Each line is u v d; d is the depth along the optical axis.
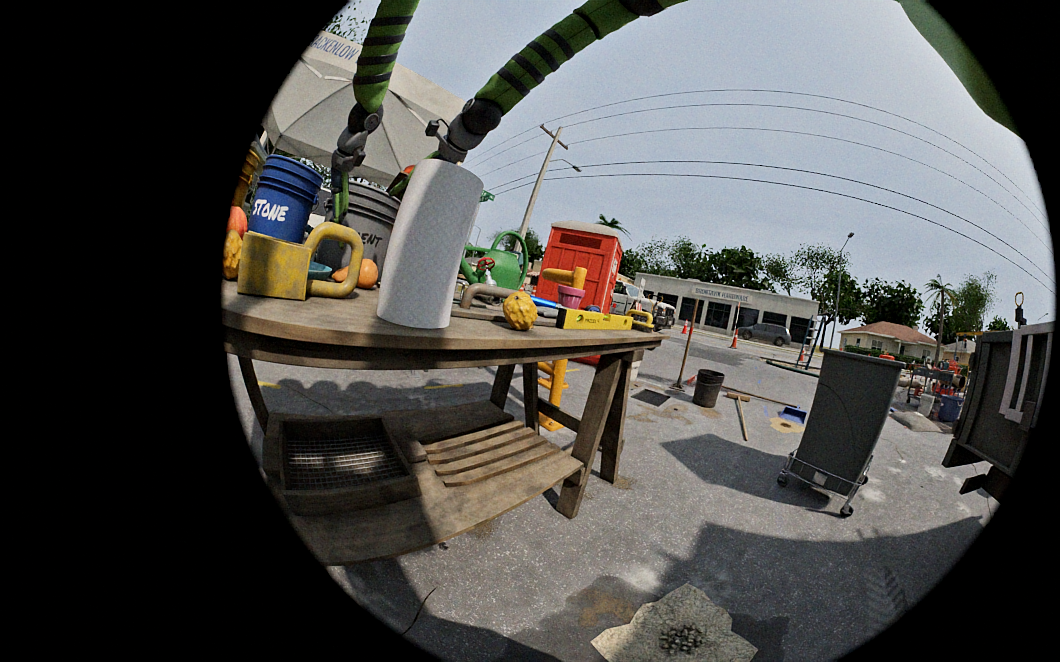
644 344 0.927
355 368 0.157
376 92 0.143
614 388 0.854
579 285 1.538
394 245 0.224
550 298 4.128
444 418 0.716
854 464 0.763
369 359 0.176
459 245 0.300
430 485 0.383
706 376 2.449
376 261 0.404
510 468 0.595
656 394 2.674
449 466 0.477
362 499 0.175
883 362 0.792
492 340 0.328
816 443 0.989
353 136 0.162
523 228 10.275
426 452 0.443
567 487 0.757
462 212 0.285
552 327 0.590
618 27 0.262
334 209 0.201
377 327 0.186
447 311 0.301
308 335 0.091
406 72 0.698
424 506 0.306
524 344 0.387
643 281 5.322
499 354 0.368
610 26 0.252
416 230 0.234
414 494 0.314
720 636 0.192
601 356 0.884
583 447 0.793
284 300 0.080
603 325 0.795
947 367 2.055
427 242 0.246
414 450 0.421
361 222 0.326
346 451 0.262
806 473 0.967
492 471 0.542
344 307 0.184
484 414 0.870
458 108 1.223
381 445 0.397
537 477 0.609
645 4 0.213
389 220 0.417
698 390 2.489
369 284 0.328
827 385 1.039
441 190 0.247
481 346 0.311
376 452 0.349
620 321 0.906
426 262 0.250
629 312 1.096
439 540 0.240
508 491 0.503
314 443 0.175
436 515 0.302
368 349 0.175
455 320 0.364
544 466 0.676
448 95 1.098
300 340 0.081
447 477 0.447
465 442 0.621
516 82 0.279
